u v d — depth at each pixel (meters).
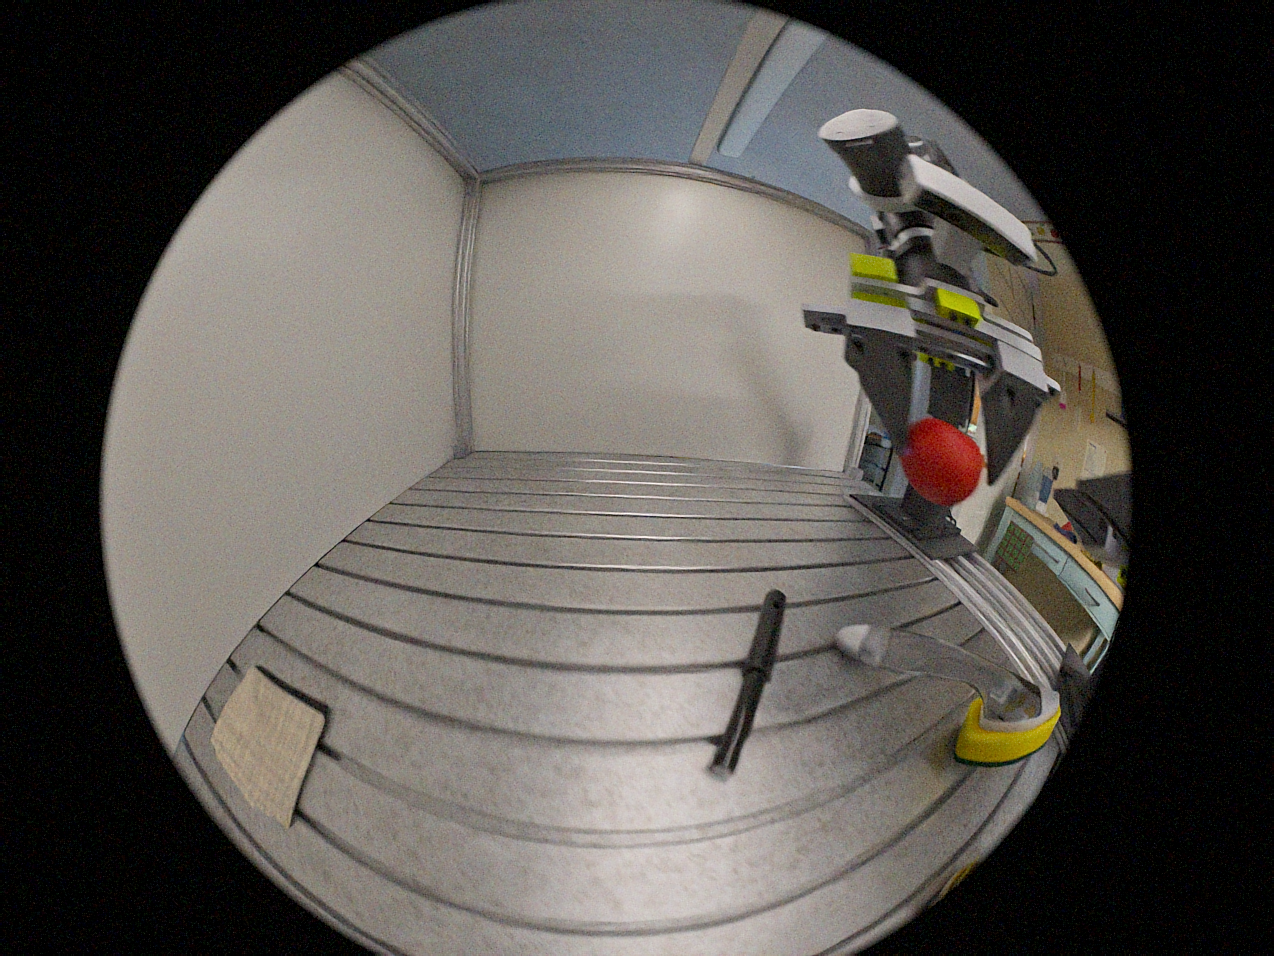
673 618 0.239
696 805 0.099
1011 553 0.400
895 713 0.118
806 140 0.473
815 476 0.628
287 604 0.172
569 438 0.666
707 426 0.652
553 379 0.609
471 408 0.631
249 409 0.128
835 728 0.126
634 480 0.531
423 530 0.339
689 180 0.393
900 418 0.107
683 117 0.566
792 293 0.505
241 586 0.120
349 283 0.217
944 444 0.084
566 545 0.334
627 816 0.095
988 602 0.177
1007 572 0.553
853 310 0.107
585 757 0.129
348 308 0.235
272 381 0.152
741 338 0.563
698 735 0.142
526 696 0.164
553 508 0.417
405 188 0.214
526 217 0.440
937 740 0.077
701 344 0.574
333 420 0.264
